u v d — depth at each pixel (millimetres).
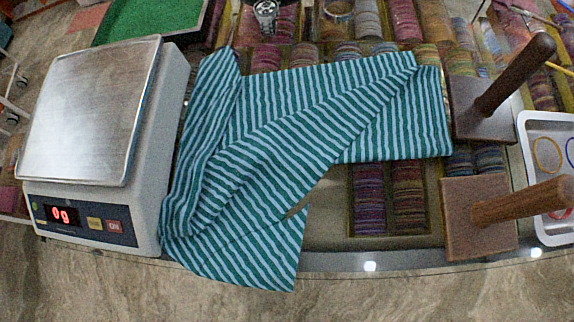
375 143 372
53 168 286
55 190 293
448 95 392
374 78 410
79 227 302
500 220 271
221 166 364
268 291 1191
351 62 421
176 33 428
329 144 374
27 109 1651
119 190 288
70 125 305
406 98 394
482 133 359
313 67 421
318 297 1173
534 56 237
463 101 376
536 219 308
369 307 1145
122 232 295
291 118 381
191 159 365
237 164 364
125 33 478
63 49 1827
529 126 369
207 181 367
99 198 289
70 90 326
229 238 345
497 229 315
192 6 484
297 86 411
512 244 307
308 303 1166
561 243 294
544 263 1130
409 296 1148
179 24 470
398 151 363
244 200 360
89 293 1191
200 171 352
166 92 349
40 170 287
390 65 416
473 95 379
